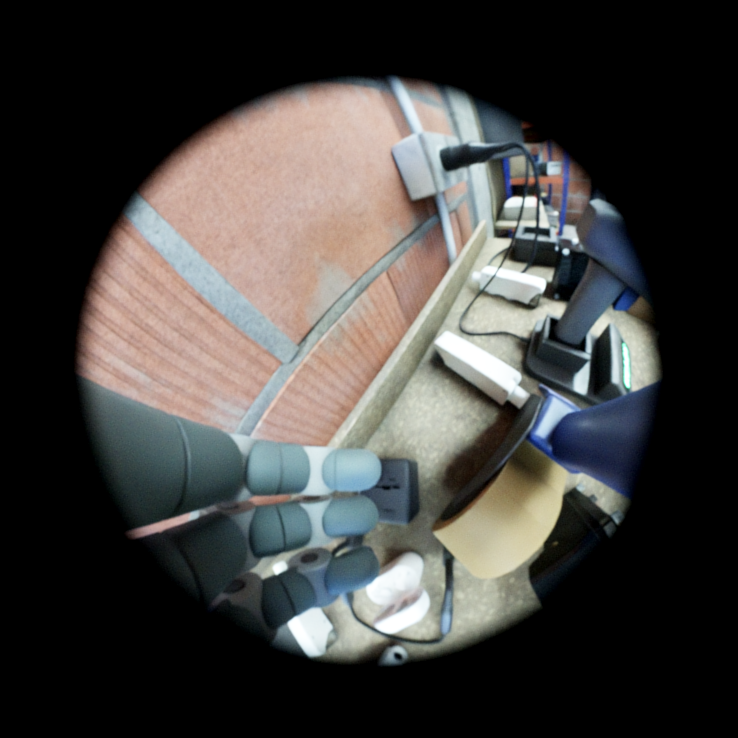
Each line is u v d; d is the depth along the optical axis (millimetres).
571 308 98
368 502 78
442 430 191
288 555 165
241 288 102
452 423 189
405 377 238
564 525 52
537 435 65
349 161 105
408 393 241
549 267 217
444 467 166
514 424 124
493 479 79
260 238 96
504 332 207
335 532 64
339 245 145
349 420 192
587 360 99
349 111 68
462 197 279
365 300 197
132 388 58
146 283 51
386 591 86
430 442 190
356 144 97
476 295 253
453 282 262
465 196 290
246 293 106
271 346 136
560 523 57
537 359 155
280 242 108
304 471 64
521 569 65
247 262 97
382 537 146
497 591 62
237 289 100
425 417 210
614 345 79
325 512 70
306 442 203
